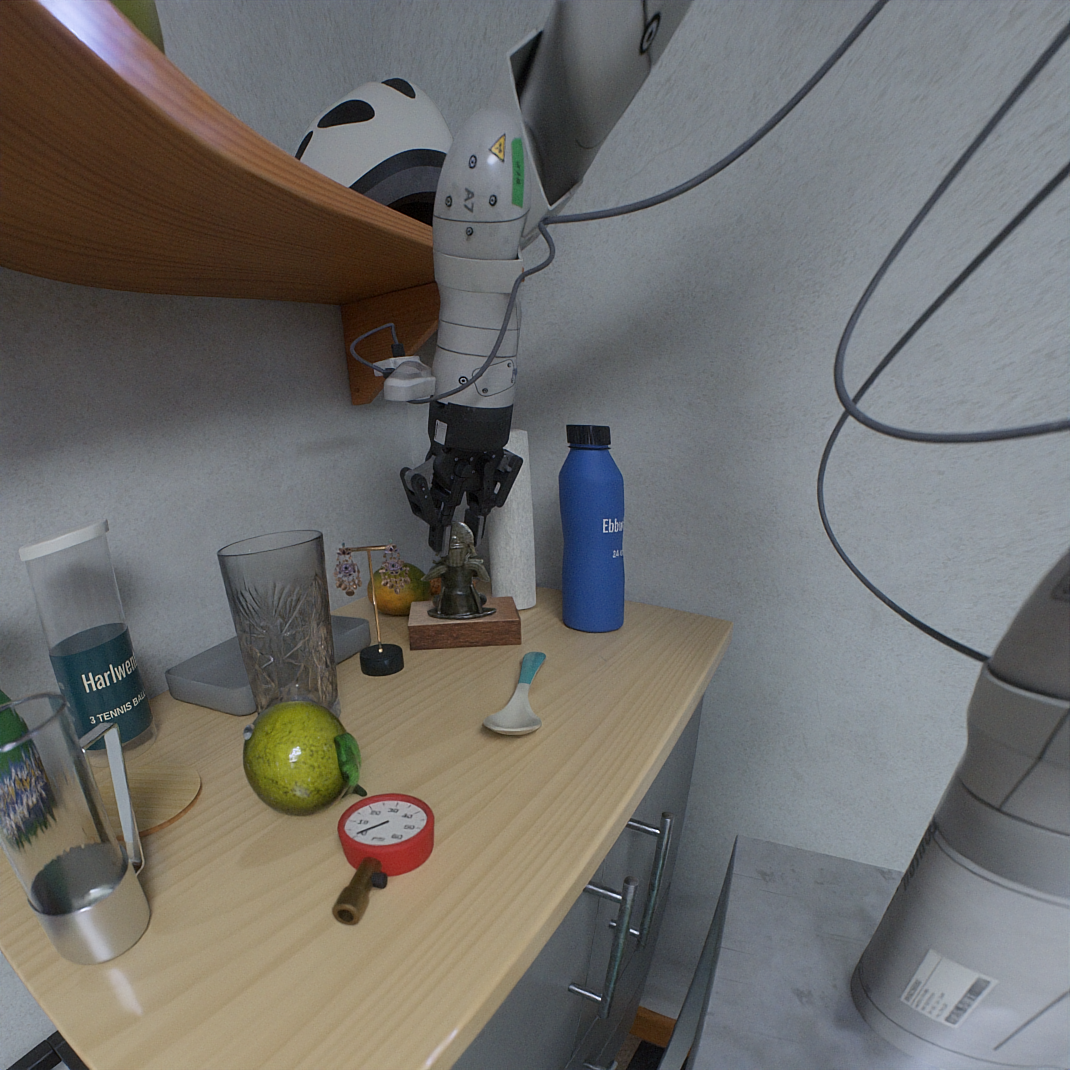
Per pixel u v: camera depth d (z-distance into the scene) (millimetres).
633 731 474
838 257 460
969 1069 270
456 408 459
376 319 652
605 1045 881
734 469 605
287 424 683
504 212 315
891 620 563
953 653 536
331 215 371
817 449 530
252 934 331
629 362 610
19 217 338
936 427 469
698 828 892
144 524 581
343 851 386
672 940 1025
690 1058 346
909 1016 277
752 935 391
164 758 516
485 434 476
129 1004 291
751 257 487
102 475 521
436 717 525
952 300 441
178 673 630
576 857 358
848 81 437
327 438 741
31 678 531
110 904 307
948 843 245
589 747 460
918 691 576
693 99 476
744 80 460
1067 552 198
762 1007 338
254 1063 259
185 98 279
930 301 446
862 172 443
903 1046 286
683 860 936
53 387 444
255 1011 286
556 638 659
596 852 368
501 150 298
